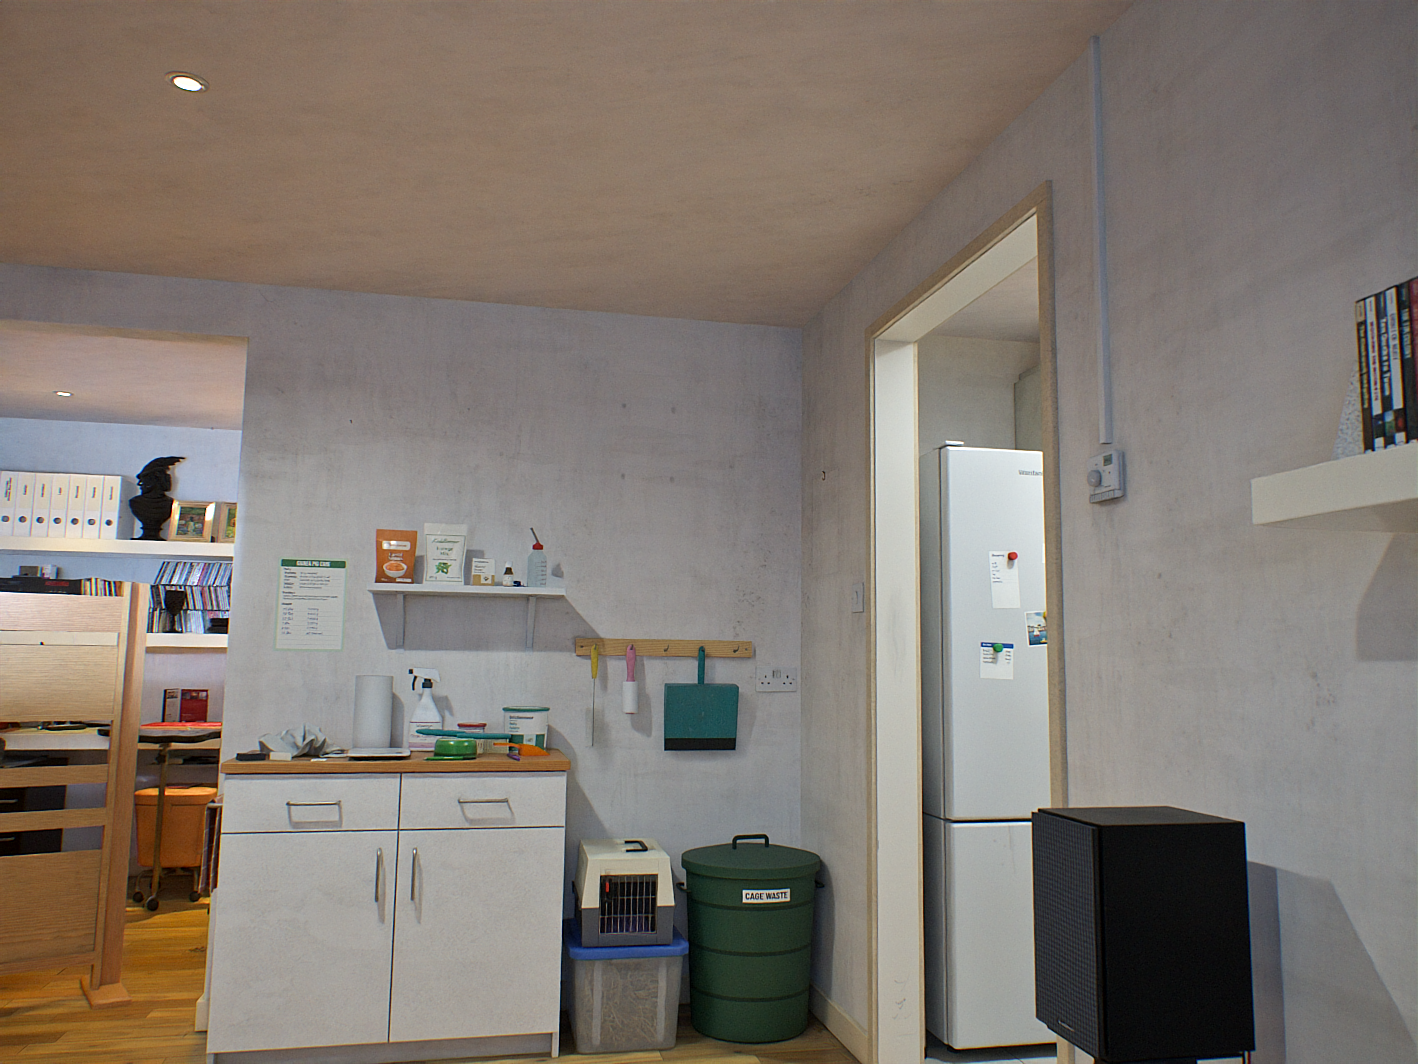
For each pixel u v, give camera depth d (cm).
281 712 340.1
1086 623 205.1
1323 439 149.6
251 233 311.7
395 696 348.1
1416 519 121.3
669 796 363.4
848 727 329.5
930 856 325.7
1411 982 132.4
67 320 339.8
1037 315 375.7
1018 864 315.7
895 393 320.2
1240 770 162.9
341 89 231.9
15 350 435.9
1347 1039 141.5
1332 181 149.9
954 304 288.7
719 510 378.8
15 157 265.8
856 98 232.8
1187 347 179.1
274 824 295.8
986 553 325.0
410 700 348.9
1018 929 313.3
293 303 355.4
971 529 324.8
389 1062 301.1
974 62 218.3
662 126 246.1
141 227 308.4
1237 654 164.6
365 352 358.6
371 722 331.4
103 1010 342.0
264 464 347.6
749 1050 314.2
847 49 214.3
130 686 373.7
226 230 309.8
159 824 480.8
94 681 366.7
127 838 369.0
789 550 382.7
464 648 354.5
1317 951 147.0
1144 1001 143.0
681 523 375.3
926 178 270.8
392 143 256.0
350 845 299.4
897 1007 298.8
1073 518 211.0
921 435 393.5
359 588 349.5
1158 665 183.2
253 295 353.0
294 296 355.8
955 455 326.5
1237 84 169.7
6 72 226.8
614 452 373.1
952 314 297.0
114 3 202.3
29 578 525.7
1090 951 143.9
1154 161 190.0
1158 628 183.6
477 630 356.1
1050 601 215.2
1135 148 195.7
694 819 364.4
